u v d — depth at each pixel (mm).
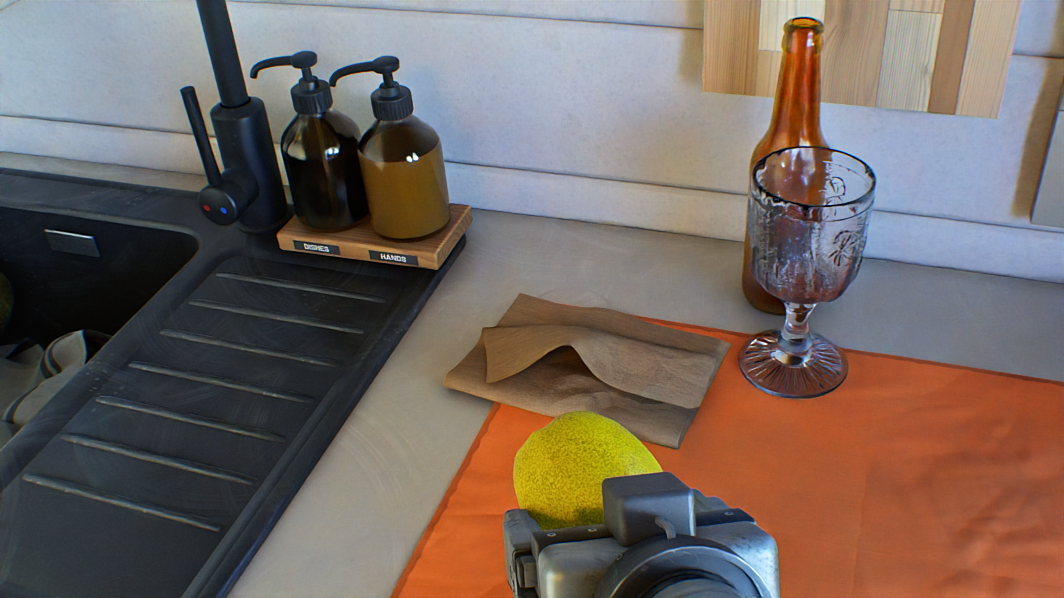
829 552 602
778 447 674
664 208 883
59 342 952
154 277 992
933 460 654
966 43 690
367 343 787
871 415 691
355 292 841
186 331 819
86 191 1010
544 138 882
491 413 720
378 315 819
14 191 1022
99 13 961
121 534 649
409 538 635
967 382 710
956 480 639
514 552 447
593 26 807
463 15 840
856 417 691
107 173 1051
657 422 681
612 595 372
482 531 634
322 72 917
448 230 856
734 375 734
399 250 839
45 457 711
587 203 906
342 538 638
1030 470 640
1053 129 716
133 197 993
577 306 812
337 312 826
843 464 657
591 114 853
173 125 1015
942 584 576
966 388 705
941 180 785
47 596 611
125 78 999
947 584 576
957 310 776
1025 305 775
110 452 711
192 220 949
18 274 1061
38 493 683
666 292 820
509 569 487
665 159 855
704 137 831
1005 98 730
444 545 627
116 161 1070
